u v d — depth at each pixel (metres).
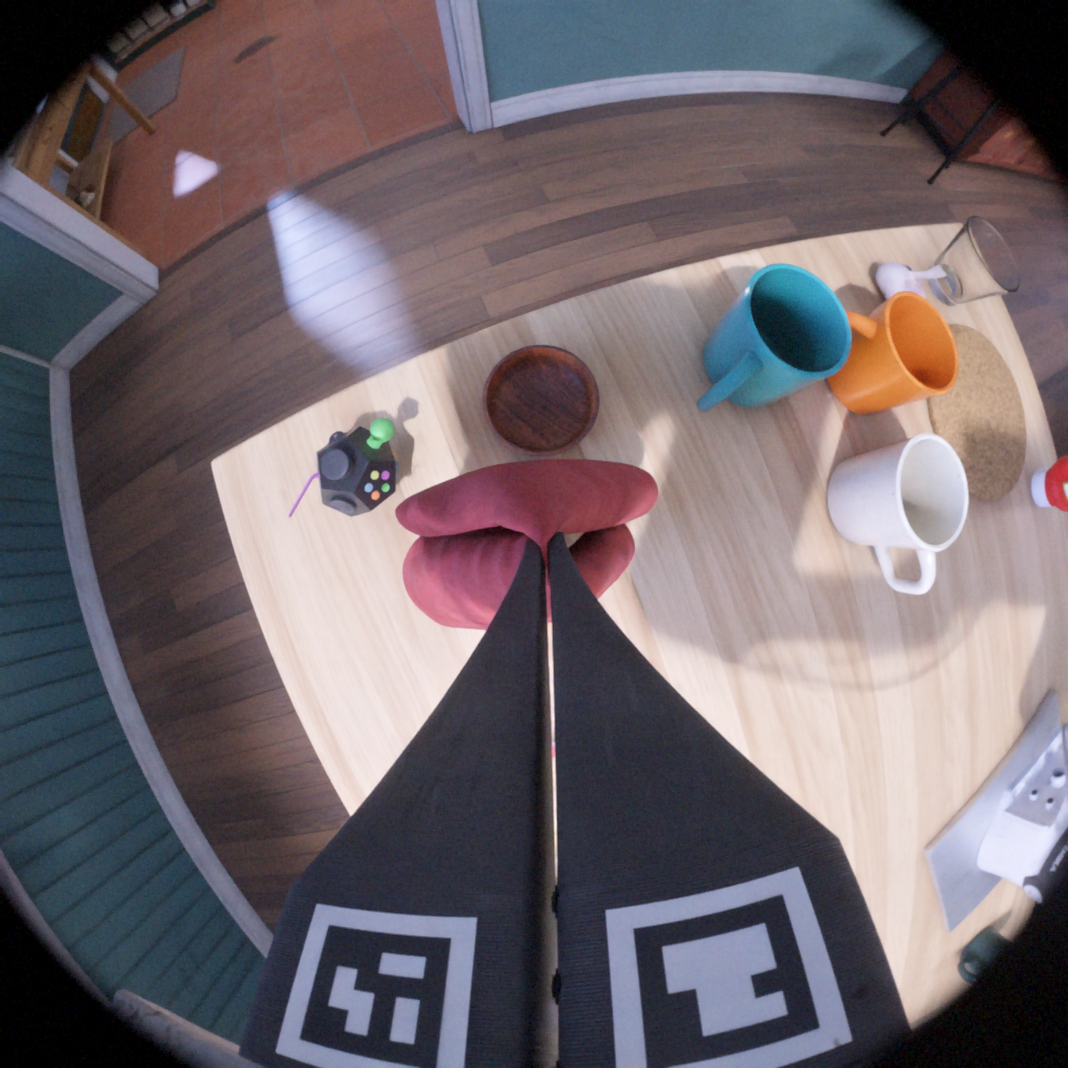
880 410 0.303
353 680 0.337
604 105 1.213
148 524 1.227
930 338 0.259
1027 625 0.320
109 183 1.275
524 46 0.902
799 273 0.244
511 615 0.086
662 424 0.335
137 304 1.222
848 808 0.324
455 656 0.336
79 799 0.798
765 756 0.328
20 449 0.969
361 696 0.337
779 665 0.329
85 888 0.635
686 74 1.106
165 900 0.880
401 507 0.200
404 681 0.336
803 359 0.297
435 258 1.215
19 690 0.754
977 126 0.760
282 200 1.232
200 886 1.052
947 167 1.158
